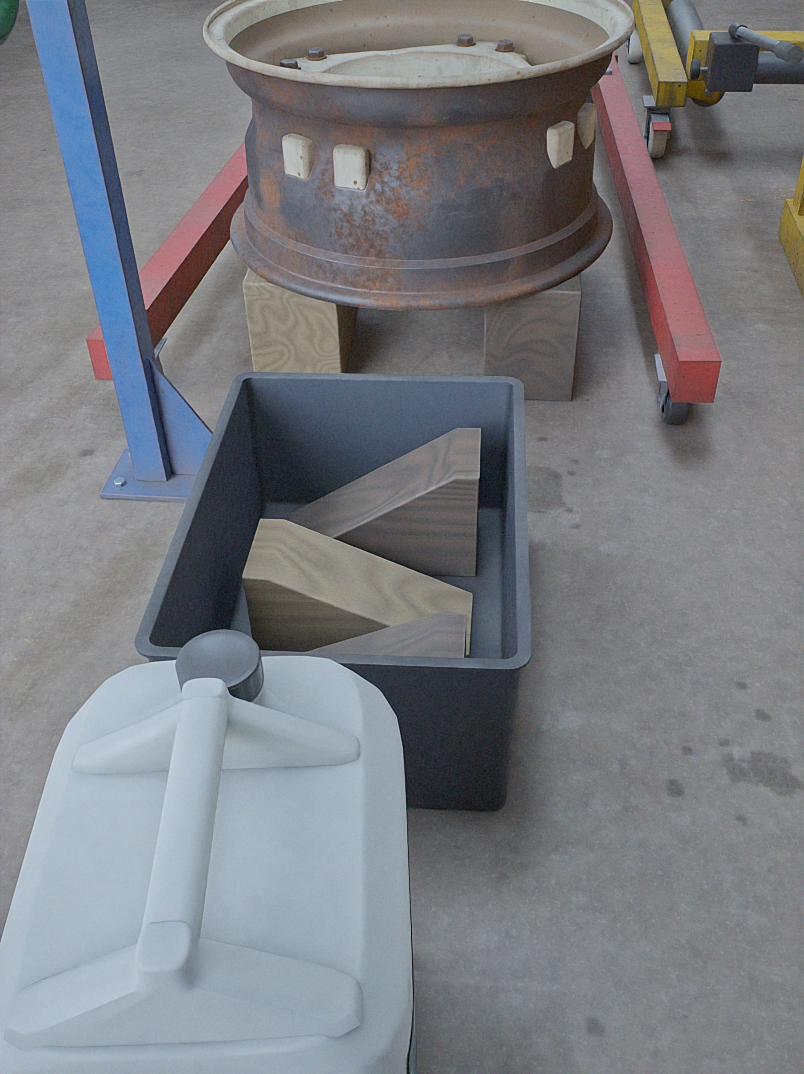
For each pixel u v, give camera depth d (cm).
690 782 114.7
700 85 259.0
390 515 130.4
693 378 151.2
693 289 166.5
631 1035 93.6
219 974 53.8
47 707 125.1
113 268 136.1
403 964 61.1
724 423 168.7
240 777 68.4
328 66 176.5
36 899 62.1
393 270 157.2
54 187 254.0
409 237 155.0
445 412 137.7
